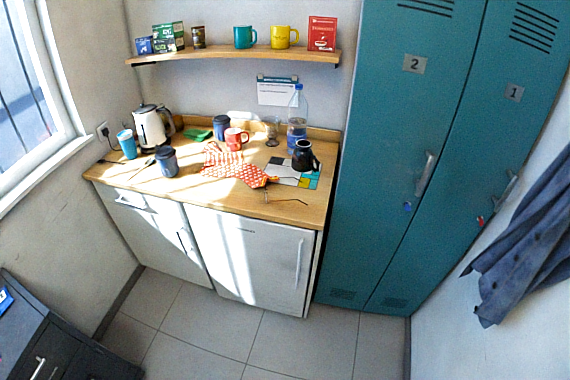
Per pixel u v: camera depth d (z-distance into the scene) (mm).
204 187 984
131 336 1298
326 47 894
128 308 1437
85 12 801
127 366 965
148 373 1145
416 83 583
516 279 438
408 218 882
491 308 512
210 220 1010
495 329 609
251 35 923
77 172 1032
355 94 652
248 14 962
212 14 987
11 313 529
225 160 1123
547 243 368
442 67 534
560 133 457
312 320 1460
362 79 619
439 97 586
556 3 310
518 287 439
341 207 931
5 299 547
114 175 1046
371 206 892
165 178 1028
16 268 724
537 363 387
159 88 1316
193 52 941
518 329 505
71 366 638
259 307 1520
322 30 851
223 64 1149
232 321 1441
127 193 1071
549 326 395
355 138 739
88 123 1038
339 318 1467
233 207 903
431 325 1078
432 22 471
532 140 554
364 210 912
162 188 977
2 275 625
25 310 551
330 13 889
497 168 652
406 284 1147
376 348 1310
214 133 1331
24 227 765
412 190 801
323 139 1277
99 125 1112
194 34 938
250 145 1231
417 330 1221
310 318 1470
